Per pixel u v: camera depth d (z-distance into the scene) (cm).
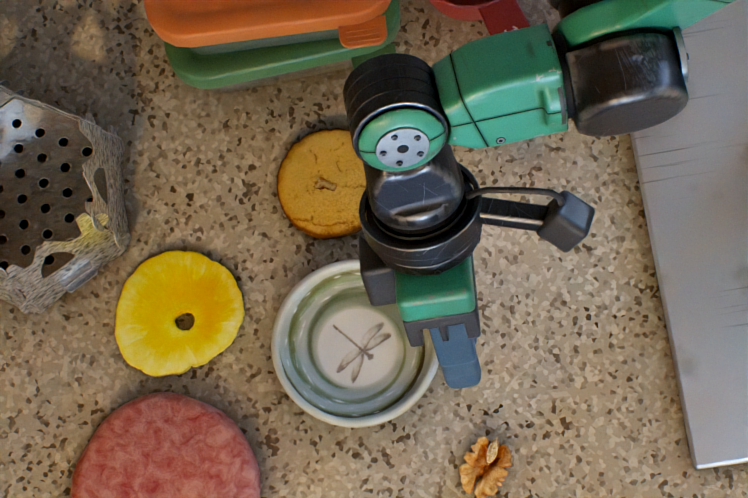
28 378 104.5
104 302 105.3
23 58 109.3
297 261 105.0
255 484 100.7
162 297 104.5
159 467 100.9
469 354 89.6
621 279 103.3
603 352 102.3
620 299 103.0
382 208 80.9
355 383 102.1
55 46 109.4
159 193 106.6
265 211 105.9
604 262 103.6
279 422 102.8
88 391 104.0
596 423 101.4
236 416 103.0
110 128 106.0
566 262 103.8
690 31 105.4
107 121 108.0
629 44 76.0
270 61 102.2
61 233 104.7
